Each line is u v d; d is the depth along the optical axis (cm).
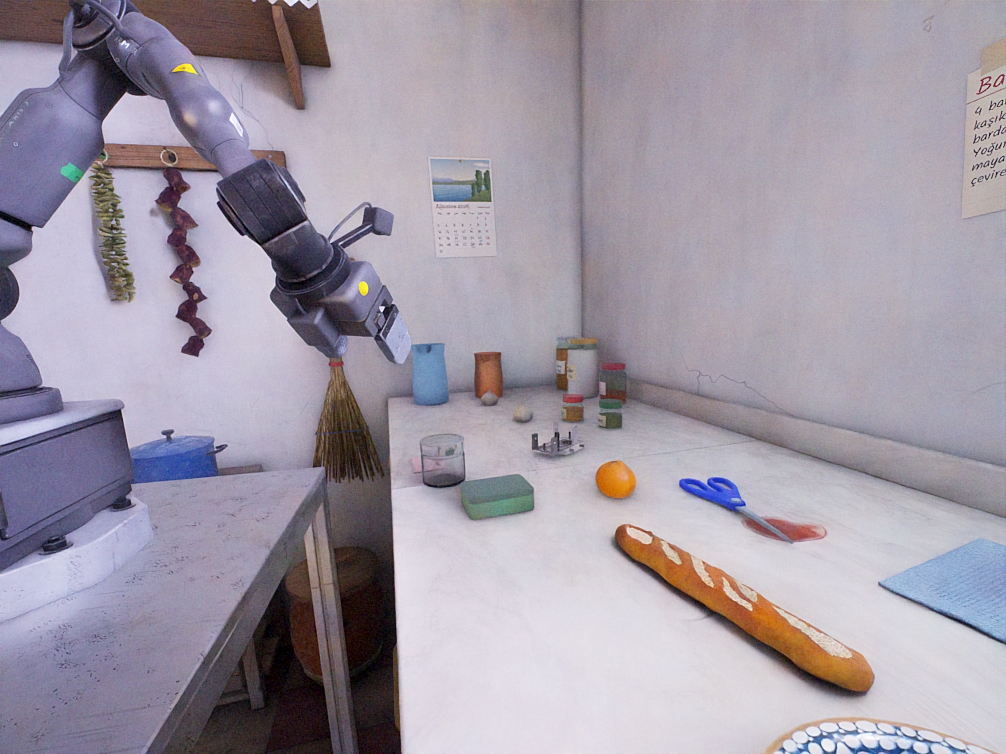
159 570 46.1
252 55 122.9
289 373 142.3
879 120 63.1
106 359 128.4
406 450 88.8
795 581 41.7
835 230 70.8
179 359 133.4
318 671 125.9
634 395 130.2
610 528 53.5
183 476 115.9
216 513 59.9
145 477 112.2
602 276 147.6
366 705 124.5
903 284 62.0
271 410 142.7
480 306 155.1
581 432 97.4
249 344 137.8
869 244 66.0
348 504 154.4
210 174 127.6
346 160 136.4
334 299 37.7
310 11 106.4
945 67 55.1
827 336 73.6
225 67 124.2
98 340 127.1
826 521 53.0
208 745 113.7
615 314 141.3
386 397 151.8
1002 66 49.9
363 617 128.0
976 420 55.2
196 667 32.7
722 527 52.6
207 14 105.6
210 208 129.0
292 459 147.0
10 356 43.1
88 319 125.6
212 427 138.9
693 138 100.5
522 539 51.7
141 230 125.4
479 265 152.6
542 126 150.4
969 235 54.4
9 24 105.0
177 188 122.7
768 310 84.6
